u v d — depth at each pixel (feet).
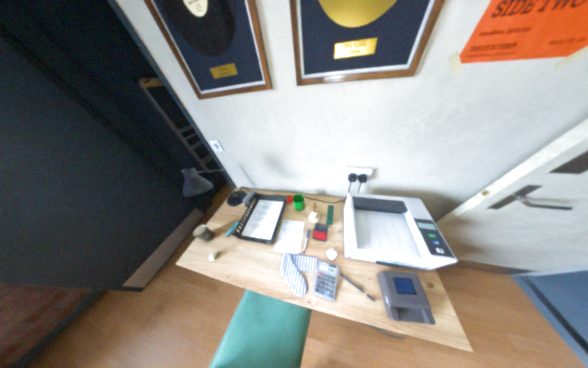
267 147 2.438
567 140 1.069
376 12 1.035
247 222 2.693
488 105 1.320
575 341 2.353
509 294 2.976
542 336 2.455
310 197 3.058
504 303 2.877
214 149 2.735
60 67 2.401
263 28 1.277
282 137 2.212
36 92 2.151
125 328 3.236
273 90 1.699
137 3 1.304
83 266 2.793
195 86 1.802
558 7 0.845
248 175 3.196
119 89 3.373
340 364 2.539
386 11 1.022
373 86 1.442
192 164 5.658
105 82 3.130
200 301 3.573
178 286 3.903
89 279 2.882
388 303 1.458
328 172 2.572
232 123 2.205
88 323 3.366
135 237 3.655
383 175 2.328
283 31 1.266
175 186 4.802
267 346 1.897
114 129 3.204
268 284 1.847
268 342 1.930
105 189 3.045
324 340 2.817
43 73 2.264
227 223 2.737
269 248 2.252
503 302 2.891
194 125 2.355
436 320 1.391
